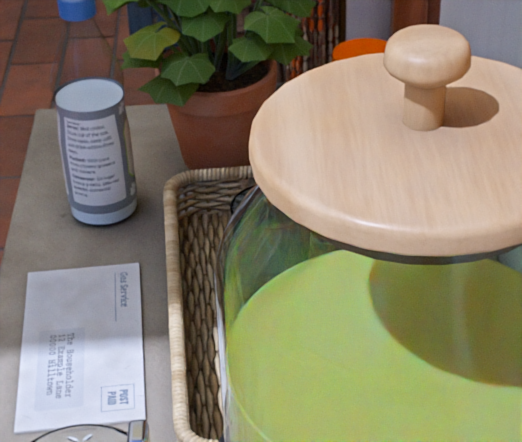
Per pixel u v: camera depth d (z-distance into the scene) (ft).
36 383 3.097
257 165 1.457
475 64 1.631
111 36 10.853
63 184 3.884
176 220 3.389
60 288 3.420
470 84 1.579
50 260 3.547
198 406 2.975
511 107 1.526
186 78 3.468
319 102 1.555
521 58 3.149
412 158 1.430
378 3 7.835
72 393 3.062
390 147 1.451
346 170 1.419
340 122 1.507
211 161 3.834
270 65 3.778
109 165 3.543
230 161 3.838
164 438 2.935
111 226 3.682
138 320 3.292
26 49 10.668
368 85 1.585
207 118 3.700
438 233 1.327
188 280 3.403
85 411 3.007
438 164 1.419
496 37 3.435
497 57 3.432
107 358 3.168
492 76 1.600
